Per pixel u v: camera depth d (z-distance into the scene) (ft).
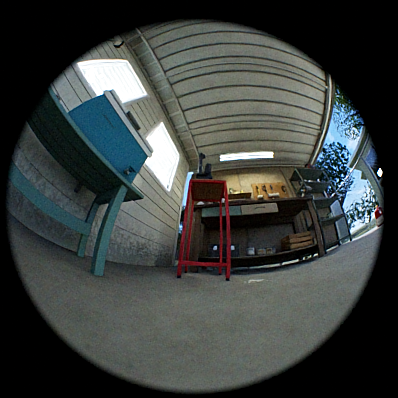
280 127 4.356
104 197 1.484
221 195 4.035
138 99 2.658
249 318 0.417
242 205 4.237
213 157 7.882
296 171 4.798
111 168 1.127
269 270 2.890
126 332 0.193
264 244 4.798
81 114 0.482
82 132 0.622
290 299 0.477
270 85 2.183
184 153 7.618
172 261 4.974
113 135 1.114
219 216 4.373
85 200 1.591
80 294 0.273
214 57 1.536
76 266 0.645
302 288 0.572
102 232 1.021
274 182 6.307
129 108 2.423
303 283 0.692
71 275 0.401
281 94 2.368
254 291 1.035
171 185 5.616
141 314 0.422
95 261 0.829
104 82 1.682
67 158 0.770
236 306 0.672
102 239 1.000
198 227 4.447
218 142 6.633
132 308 0.460
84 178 1.242
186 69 2.225
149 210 3.858
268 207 3.805
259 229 5.286
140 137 1.699
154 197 4.218
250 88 2.839
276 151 6.205
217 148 7.095
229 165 8.372
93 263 0.824
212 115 4.920
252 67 1.561
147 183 3.845
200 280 2.068
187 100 4.150
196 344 0.214
